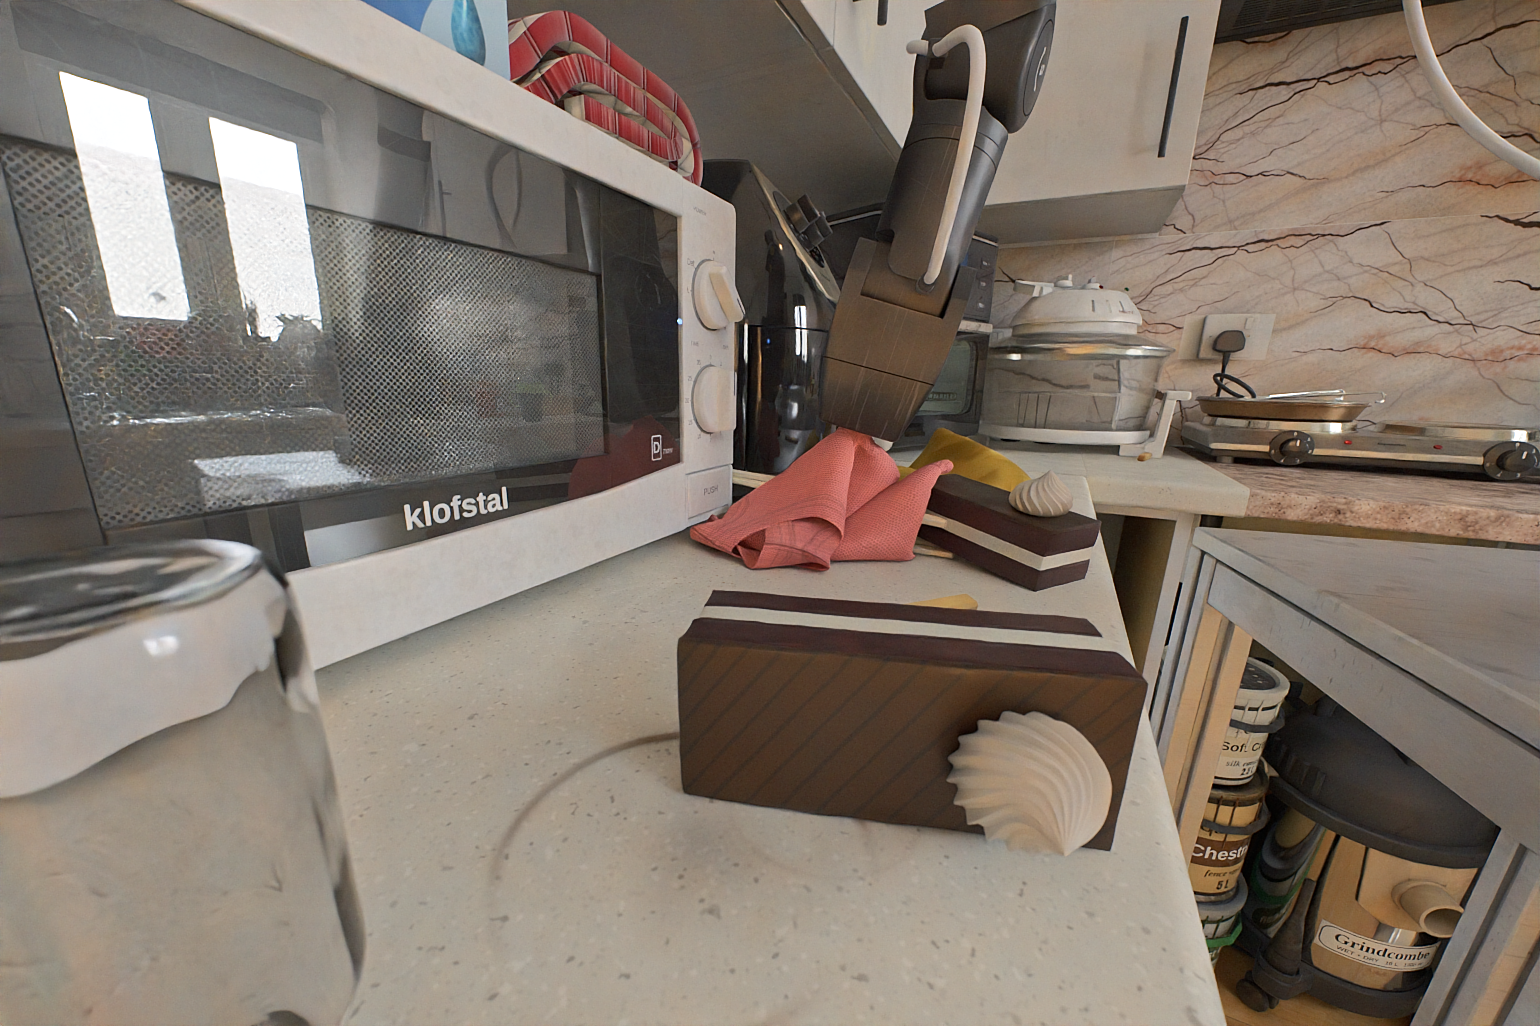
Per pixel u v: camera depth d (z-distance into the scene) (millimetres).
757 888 141
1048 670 143
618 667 247
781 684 154
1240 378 1173
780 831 159
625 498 357
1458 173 975
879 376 392
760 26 519
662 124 398
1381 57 986
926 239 370
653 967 121
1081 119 943
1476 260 988
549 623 289
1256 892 991
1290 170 1071
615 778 178
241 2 167
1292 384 1138
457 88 228
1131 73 901
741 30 525
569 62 315
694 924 131
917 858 150
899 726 152
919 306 381
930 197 365
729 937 128
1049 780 127
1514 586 336
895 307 380
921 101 366
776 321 515
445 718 207
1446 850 800
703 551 416
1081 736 136
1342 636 307
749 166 512
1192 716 470
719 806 168
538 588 336
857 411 406
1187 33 861
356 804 164
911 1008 114
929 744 152
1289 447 905
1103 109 927
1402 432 933
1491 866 468
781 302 514
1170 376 1227
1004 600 333
